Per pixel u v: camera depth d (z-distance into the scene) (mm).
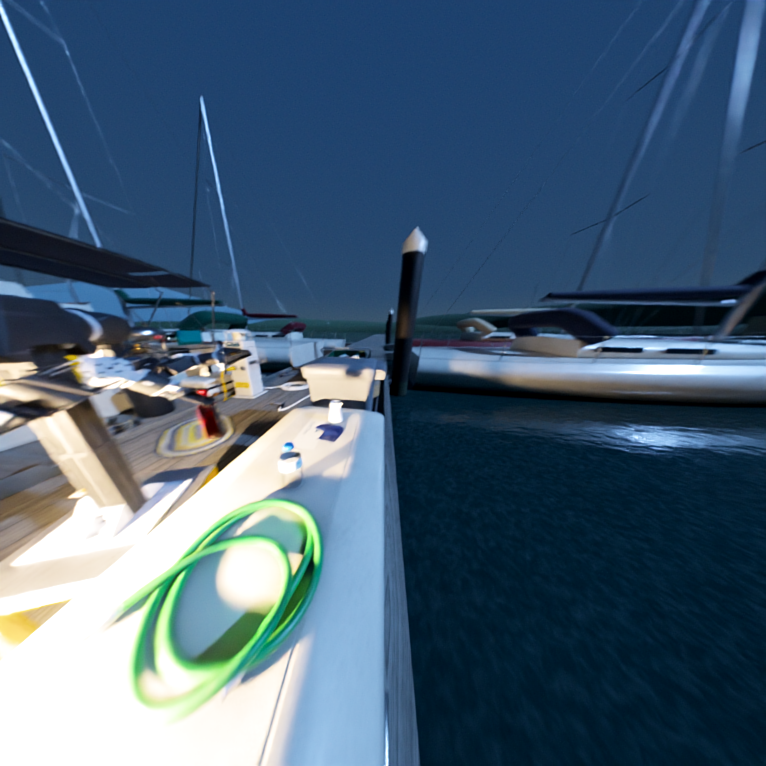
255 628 270
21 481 1105
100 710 211
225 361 634
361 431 808
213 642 258
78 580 405
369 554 388
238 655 226
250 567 340
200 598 300
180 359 422
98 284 2962
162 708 198
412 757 381
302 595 305
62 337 391
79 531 495
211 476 729
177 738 197
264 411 2096
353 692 237
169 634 255
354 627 286
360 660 262
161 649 243
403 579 653
